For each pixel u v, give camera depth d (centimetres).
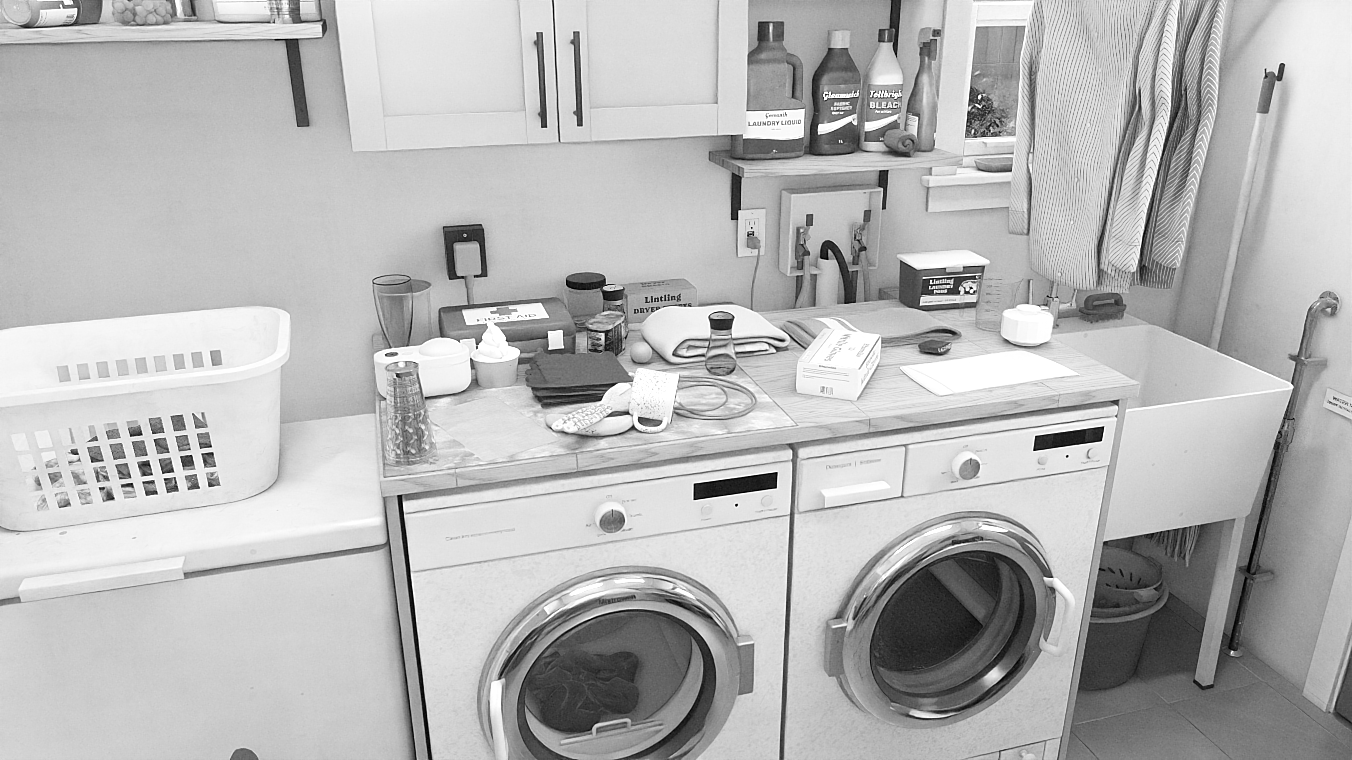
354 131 182.0
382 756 196.1
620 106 194.6
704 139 234.1
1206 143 208.4
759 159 222.4
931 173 252.3
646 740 199.9
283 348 180.9
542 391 188.5
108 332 196.2
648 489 176.8
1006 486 200.2
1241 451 233.8
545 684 219.4
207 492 181.2
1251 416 230.1
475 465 165.9
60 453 169.3
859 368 188.7
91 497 179.2
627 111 194.6
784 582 193.0
